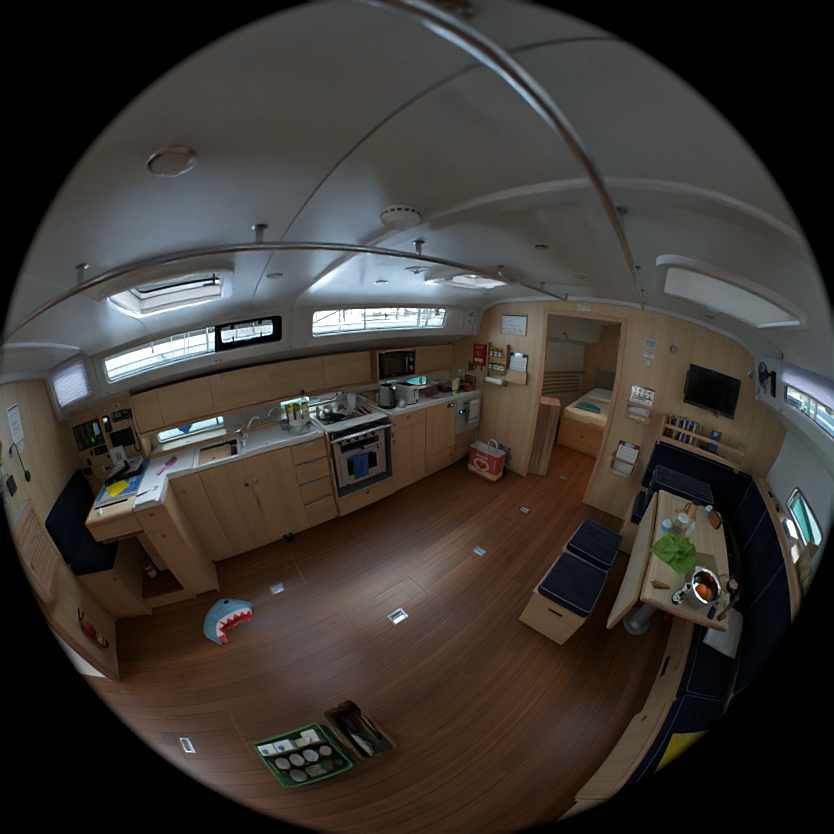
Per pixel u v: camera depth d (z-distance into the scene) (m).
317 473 1.978
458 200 0.488
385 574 1.702
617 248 0.583
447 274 1.365
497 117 0.177
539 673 0.887
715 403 1.139
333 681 0.879
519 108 0.148
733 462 0.972
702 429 1.248
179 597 1.031
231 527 1.542
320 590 1.504
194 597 1.109
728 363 1.016
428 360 3.129
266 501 1.719
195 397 1.561
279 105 0.118
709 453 1.172
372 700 0.797
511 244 0.812
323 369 2.291
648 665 0.625
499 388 2.982
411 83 0.122
